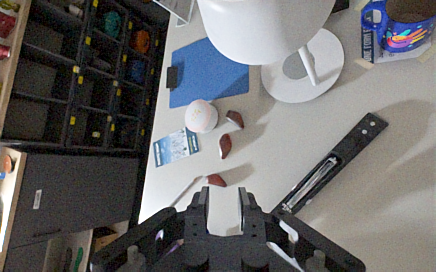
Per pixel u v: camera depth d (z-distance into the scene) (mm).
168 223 132
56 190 1290
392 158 381
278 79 511
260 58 291
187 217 123
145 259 116
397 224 364
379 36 397
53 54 1307
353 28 449
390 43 381
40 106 1535
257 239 103
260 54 281
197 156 639
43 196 1237
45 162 1236
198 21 726
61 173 1308
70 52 1495
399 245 359
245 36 249
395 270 357
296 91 482
